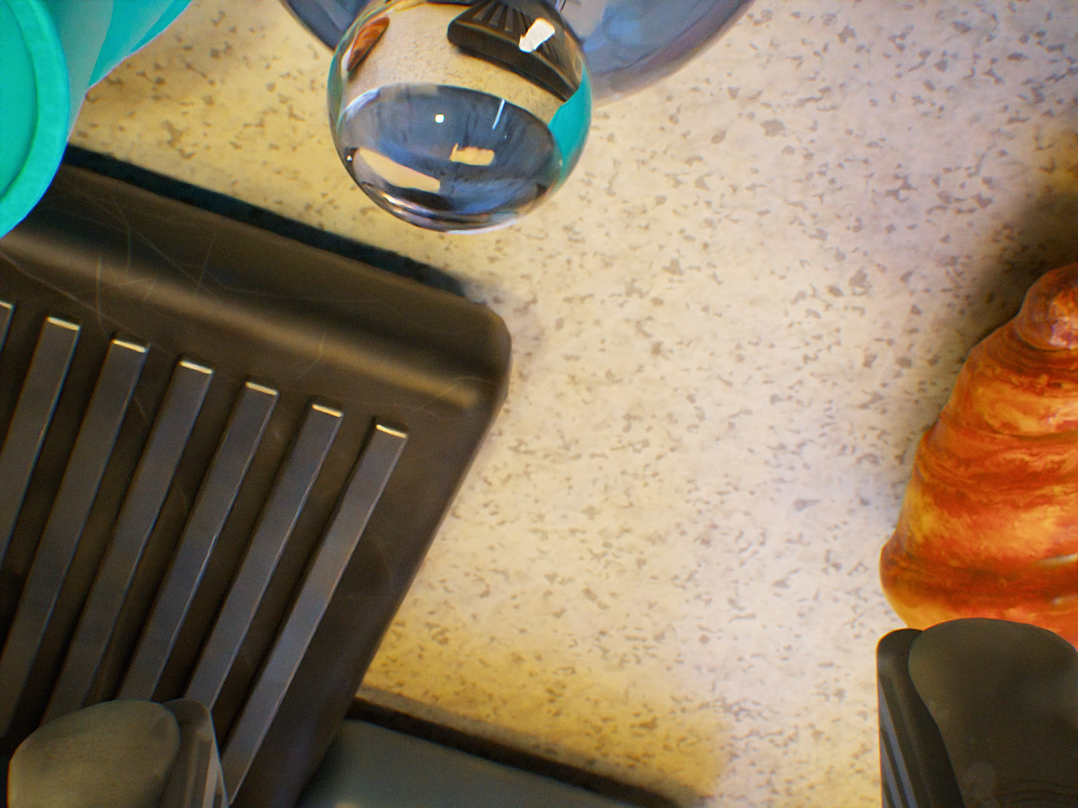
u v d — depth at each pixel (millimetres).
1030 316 433
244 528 470
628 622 522
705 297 462
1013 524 447
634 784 556
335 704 504
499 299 467
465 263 463
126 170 456
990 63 423
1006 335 442
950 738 171
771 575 508
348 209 457
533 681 537
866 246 451
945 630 180
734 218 450
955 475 453
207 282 437
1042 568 449
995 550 452
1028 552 449
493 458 494
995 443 445
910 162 438
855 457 485
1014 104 428
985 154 435
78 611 490
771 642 522
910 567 468
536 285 464
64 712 507
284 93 441
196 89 442
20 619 489
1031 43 419
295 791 524
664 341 470
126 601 487
